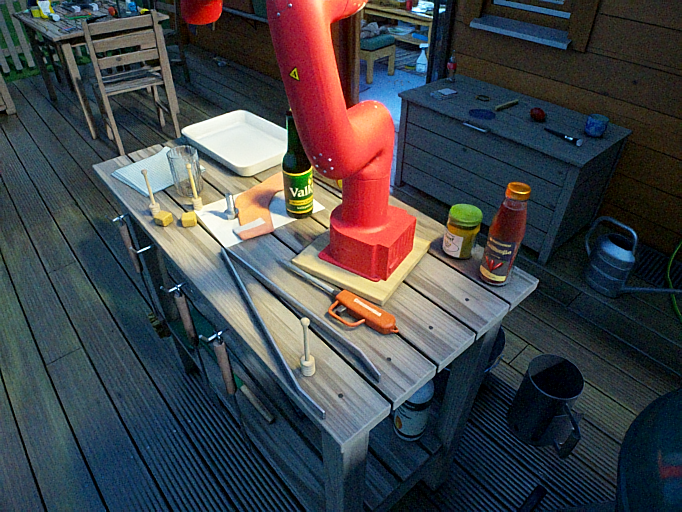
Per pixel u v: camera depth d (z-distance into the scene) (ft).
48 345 5.723
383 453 3.717
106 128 10.280
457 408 3.408
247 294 2.475
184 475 4.449
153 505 4.214
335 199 3.334
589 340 5.812
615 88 6.771
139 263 3.766
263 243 2.924
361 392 2.065
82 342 5.773
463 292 2.575
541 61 7.480
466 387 3.208
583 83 7.110
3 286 6.575
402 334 2.336
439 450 3.803
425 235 2.994
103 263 7.002
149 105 12.199
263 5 11.564
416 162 8.179
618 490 1.952
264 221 3.093
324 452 2.425
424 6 15.558
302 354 2.233
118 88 9.053
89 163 9.597
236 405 3.023
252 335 2.326
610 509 2.967
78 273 6.815
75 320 6.062
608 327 5.986
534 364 4.614
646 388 5.223
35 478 4.432
